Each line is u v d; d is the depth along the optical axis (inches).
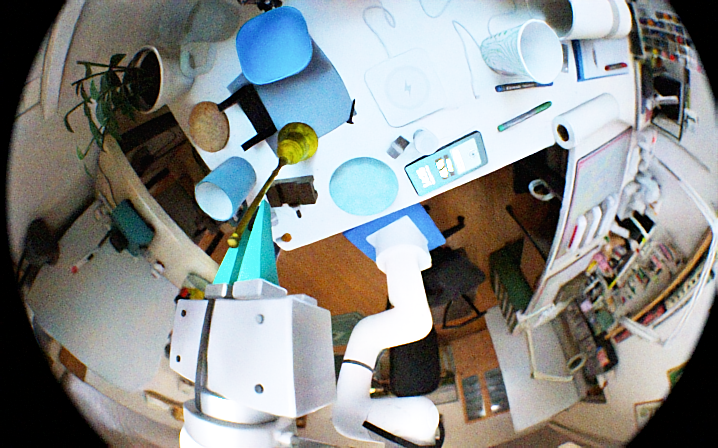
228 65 9.16
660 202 9.06
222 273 5.24
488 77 9.98
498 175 47.95
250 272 4.93
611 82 7.77
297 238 17.34
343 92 10.76
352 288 75.64
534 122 11.38
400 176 14.03
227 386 2.44
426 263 20.06
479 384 98.14
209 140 11.66
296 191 13.62
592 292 28.90
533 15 6.72
